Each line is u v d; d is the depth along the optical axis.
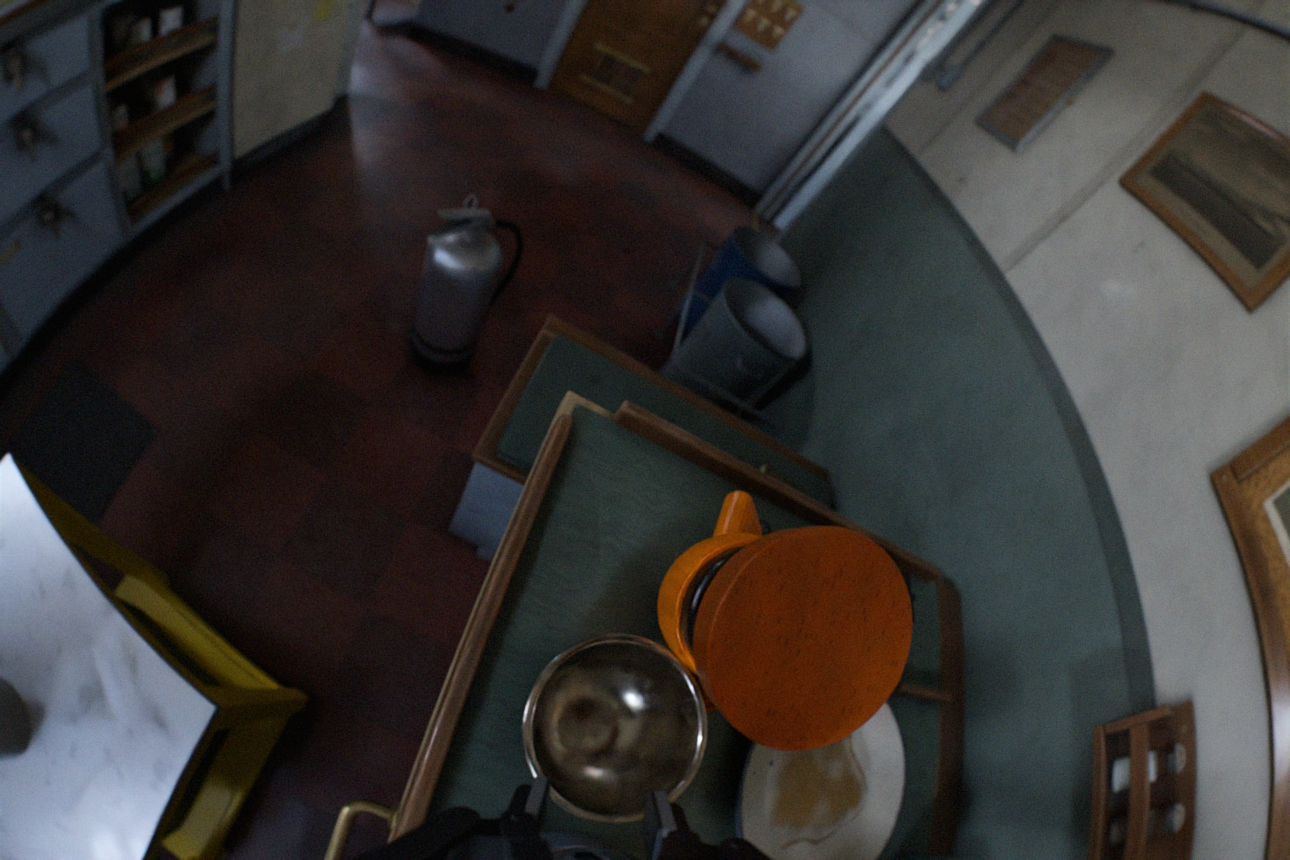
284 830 0.528
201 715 0.264
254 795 0.539
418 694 0.823
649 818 0.151
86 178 0.536
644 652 0.285
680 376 1.482
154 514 0.697
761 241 1.685
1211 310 0.299
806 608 0.191
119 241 0.758
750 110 2.406
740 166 2.702
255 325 1.031
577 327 1.565
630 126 2.697
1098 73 0.524
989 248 0.816
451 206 1.604
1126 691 0.277
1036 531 0.512
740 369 1.281
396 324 1.251
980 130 0.946
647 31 2.191
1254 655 0.136
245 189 1.204
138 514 0.673
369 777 0.680
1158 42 0.331
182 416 0.825
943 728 0.442
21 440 0.513
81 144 0.466
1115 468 0.419
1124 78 0.450
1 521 0.193
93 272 0.711
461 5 2.144
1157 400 0.376
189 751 0.238
